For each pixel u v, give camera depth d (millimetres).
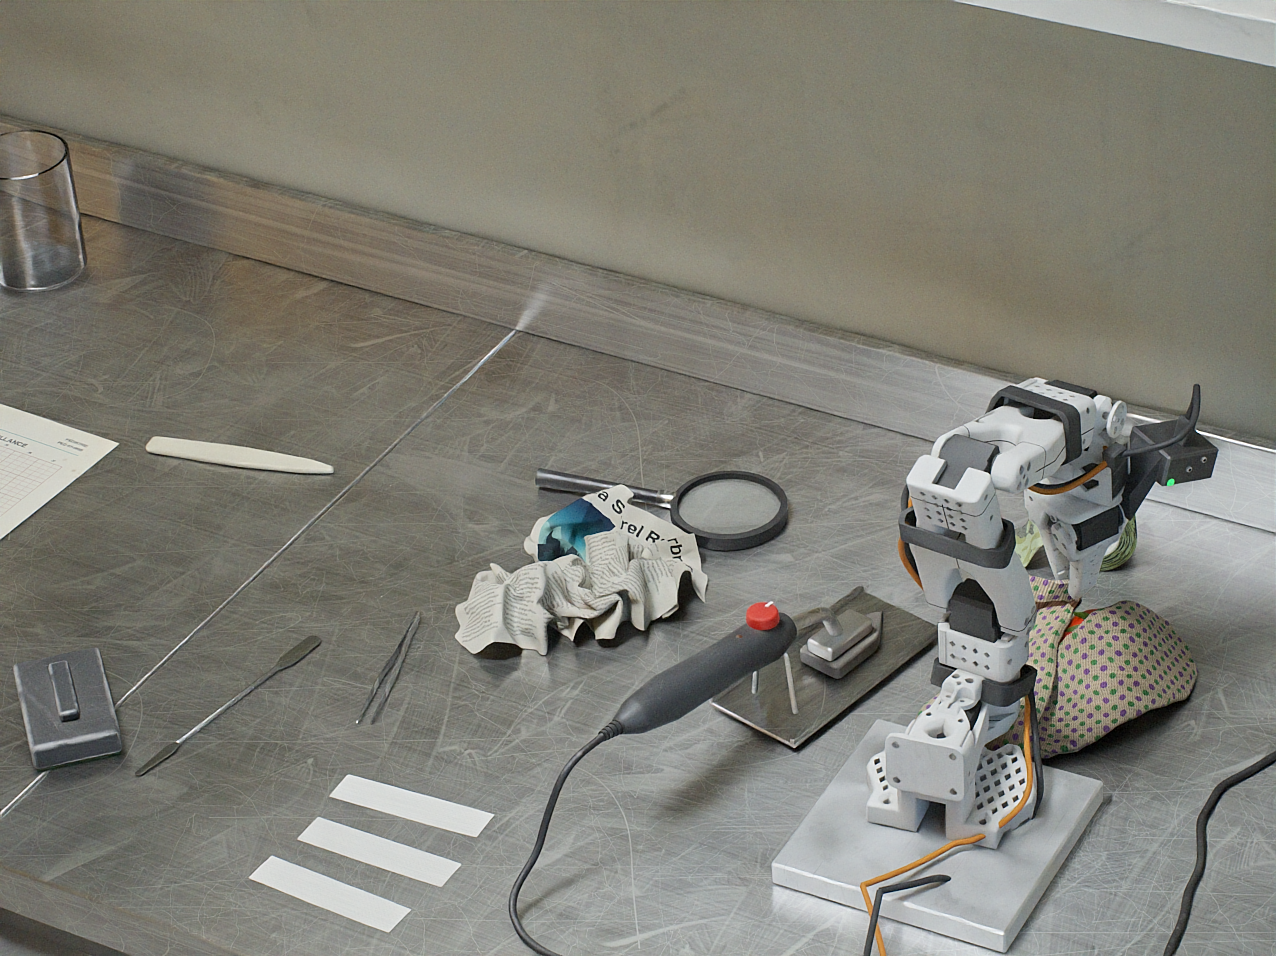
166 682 2569
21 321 2966
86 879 2404
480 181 2879
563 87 2785
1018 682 2376
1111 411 2373
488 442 2787
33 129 3077
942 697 2368
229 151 3003
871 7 2601
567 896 2362
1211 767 2429
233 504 2740
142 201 3052
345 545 2689
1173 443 2373
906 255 2702
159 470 2782
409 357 2890
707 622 2588
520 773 2465
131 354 2917
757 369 2803
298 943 2341
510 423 2806
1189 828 2381
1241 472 2621
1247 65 2470
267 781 2474
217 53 2952
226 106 2978
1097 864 2358
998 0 2196
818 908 2339
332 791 2462
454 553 2673
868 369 2746
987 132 2607
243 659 2585
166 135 3031
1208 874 2345
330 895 2376
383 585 2647
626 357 2866
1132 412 2646
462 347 2897
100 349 2925
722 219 2774
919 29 2590
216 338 2929
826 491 2709
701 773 2454
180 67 2981
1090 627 2475
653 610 2590
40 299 2992
